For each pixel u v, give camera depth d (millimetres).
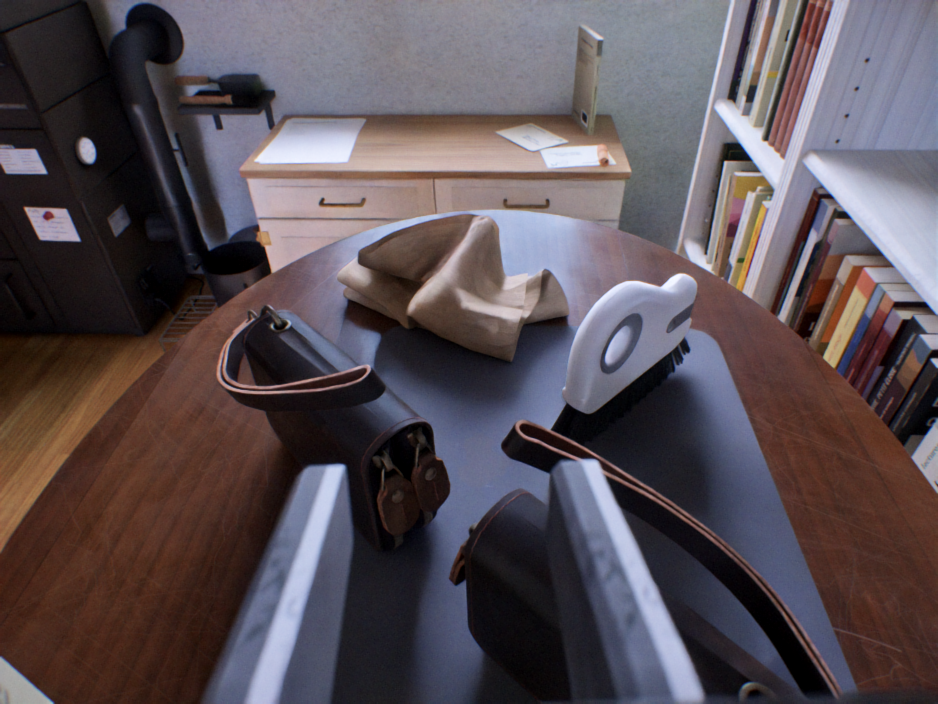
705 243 1307
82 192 1509
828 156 776
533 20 1579
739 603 390
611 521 102
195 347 601
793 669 275
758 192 1008
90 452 500
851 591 399
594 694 86
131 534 440
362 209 1510
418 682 357
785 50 914
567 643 105
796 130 808
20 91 1345
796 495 457
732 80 1113
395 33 1612
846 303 775
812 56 839
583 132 1602
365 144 1561
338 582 111
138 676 365
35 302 1719
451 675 360
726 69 1108
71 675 366
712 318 624
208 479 477
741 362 572
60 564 423
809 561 416
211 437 510
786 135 912
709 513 442
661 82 1662
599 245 737
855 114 765
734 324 616
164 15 1602
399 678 359
